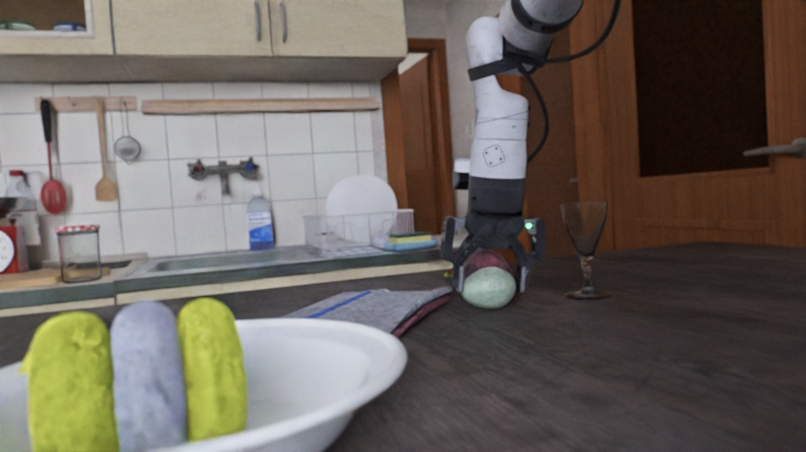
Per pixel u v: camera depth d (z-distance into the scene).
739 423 0.376
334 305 0.829
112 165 1.720
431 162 4.062
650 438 0.363
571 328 0.663
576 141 2.750
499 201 0.740
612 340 0.599
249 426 0.411
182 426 0.323
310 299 0.997
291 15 1.559
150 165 1.751
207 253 1.783
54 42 1.392
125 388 0.310
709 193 1.751
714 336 0.588
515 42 0.657
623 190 2.145
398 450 0.371
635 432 0.373
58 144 1.677
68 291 1.151
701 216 1.788
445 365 0.551
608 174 2.250
